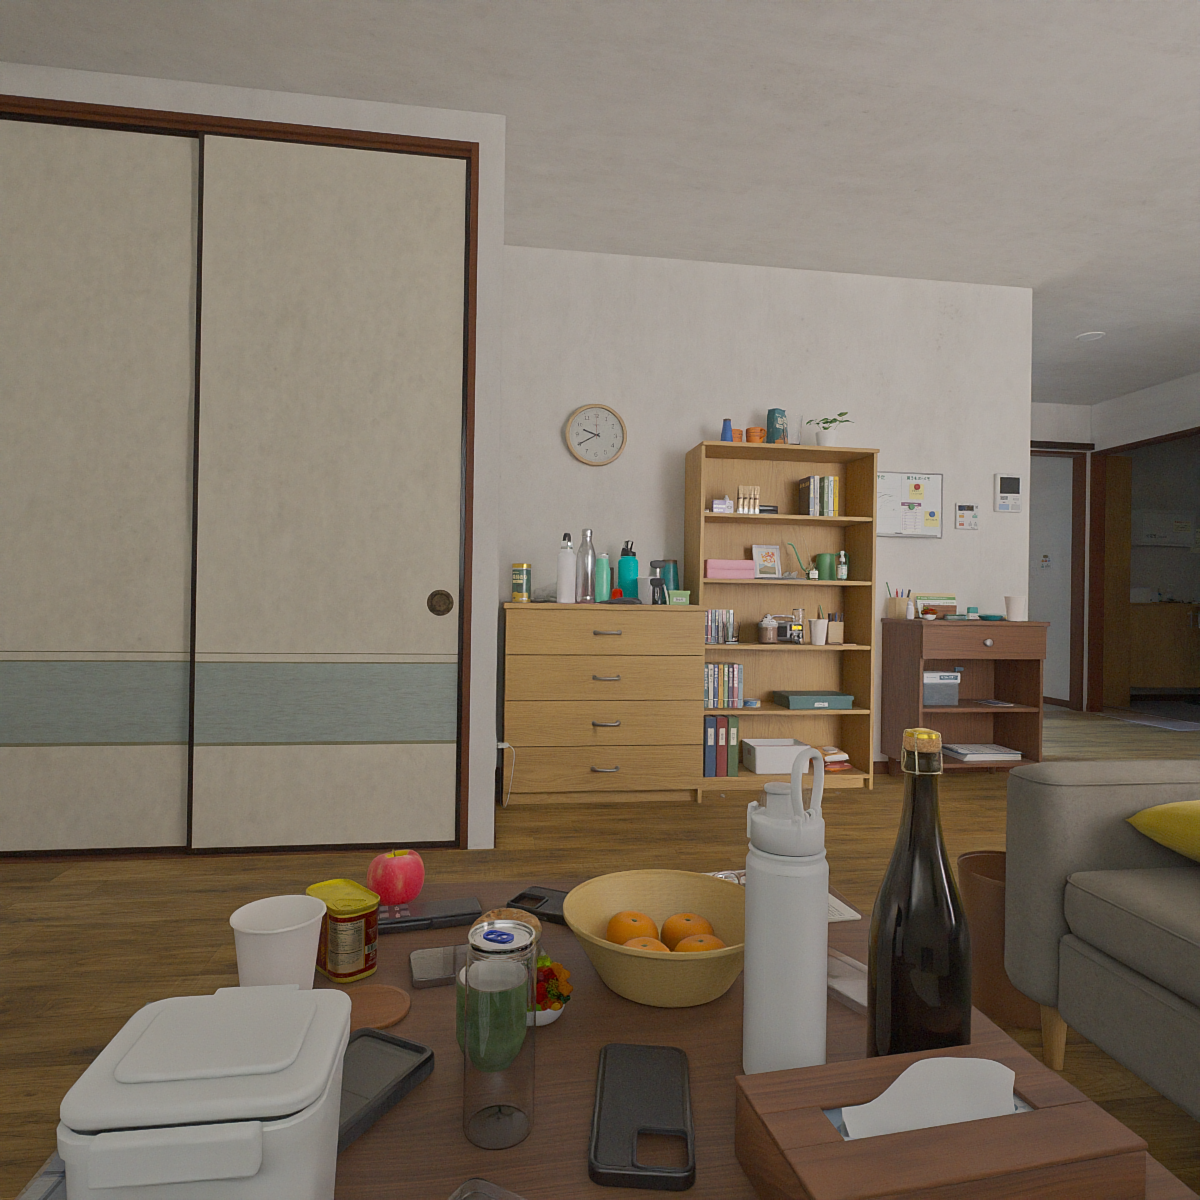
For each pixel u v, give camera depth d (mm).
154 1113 412
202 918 1925
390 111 2452
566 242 3394
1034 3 2005
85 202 2364
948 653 3358
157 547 2393
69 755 2356
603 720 3026
